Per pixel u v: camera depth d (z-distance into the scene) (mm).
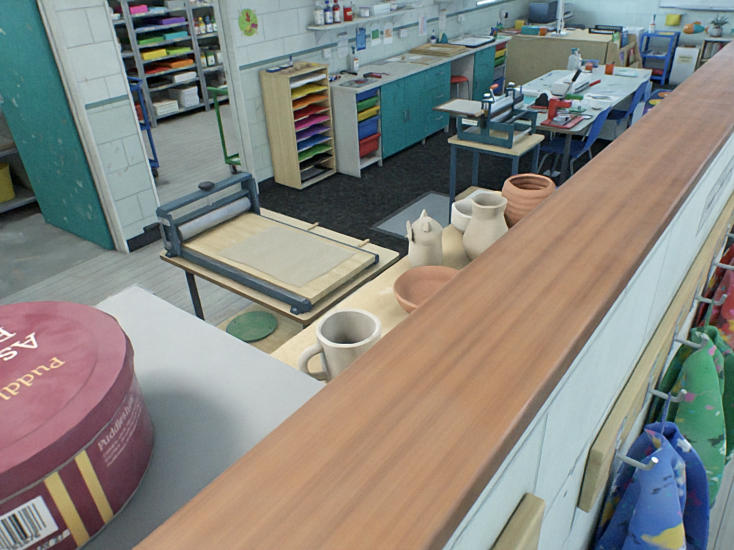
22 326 409
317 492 316
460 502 309
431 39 6283
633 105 4920
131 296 599
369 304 868
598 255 526
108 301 593
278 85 4526
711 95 971
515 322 443
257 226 2690
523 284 489
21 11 3389
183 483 392
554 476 579
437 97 5802
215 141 6284
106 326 406
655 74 7639
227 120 6975
